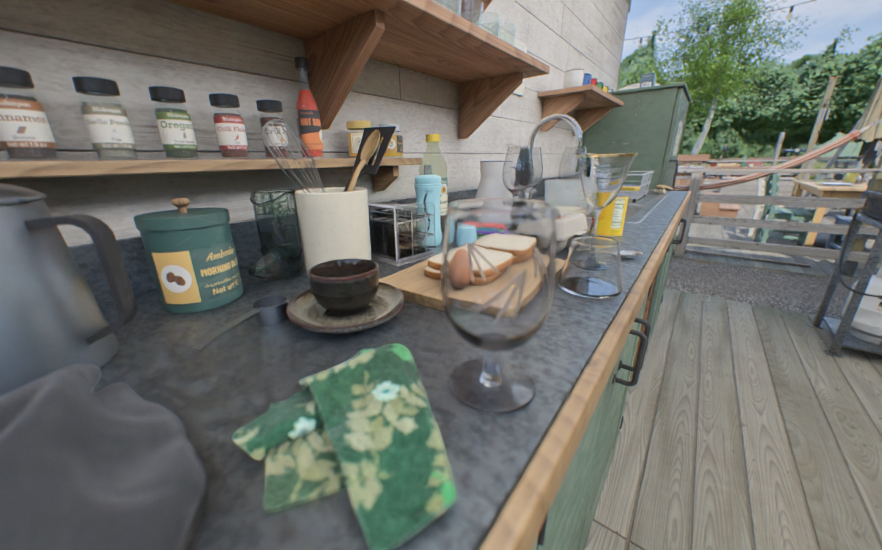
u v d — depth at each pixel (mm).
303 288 538
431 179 732
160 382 311
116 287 312
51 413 164
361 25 566
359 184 853
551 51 1600
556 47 1637
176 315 451
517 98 1424
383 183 851
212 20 553
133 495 153
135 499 150
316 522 186
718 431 1355
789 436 1323
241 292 512
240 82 601
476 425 252
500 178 1067
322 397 244
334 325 388
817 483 1133
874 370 1709
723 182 3409
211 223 445
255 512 193
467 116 1095
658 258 659
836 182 3958
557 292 498
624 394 1022
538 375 308
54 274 302
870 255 1678
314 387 249
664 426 1386
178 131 484
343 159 679
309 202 511
